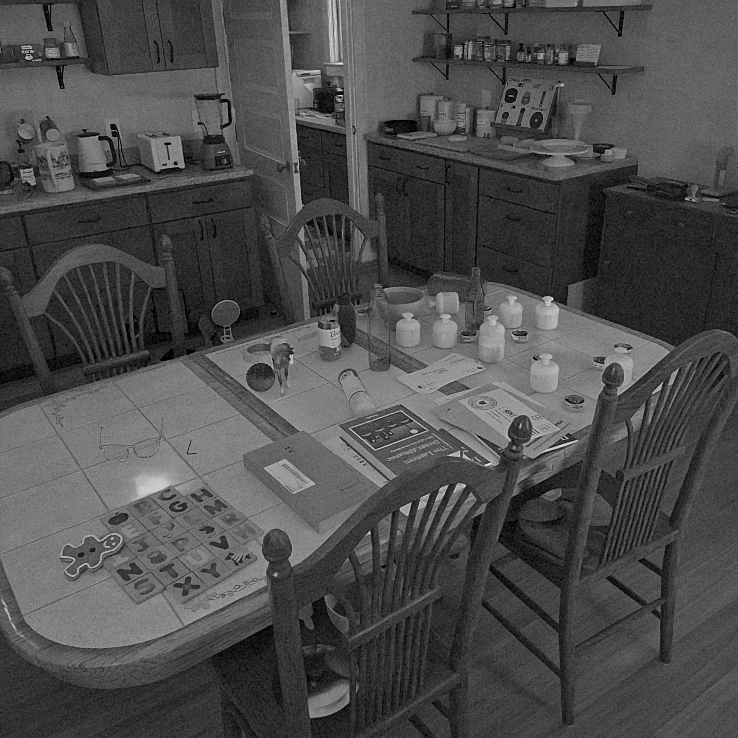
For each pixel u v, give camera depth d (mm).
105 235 3694
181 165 3980
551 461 1669
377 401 1920
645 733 1867
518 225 3981
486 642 2149
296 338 2303
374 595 1195
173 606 1280
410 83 5067
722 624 2183
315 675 1456
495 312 2445
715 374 1578
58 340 3751
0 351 3611
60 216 3542
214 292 4145
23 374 3809
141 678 1236
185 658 1259
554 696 1975
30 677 2085
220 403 1936
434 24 5005
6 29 3649
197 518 1487
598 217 3936
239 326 4355
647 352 2134
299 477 1566
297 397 1953
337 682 1459
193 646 1216
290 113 3725
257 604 1278
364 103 4901
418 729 1743
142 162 4096
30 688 2051
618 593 2309
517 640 2152
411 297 2385
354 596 1657
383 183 4974
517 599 2299
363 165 5075
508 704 1957
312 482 1548
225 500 1552
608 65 3918
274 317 4465
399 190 4825
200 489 1578
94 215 3629
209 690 2027
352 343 2256
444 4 4885
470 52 4606
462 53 4672
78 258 2128
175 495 1563
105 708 1984
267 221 2431
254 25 3840
